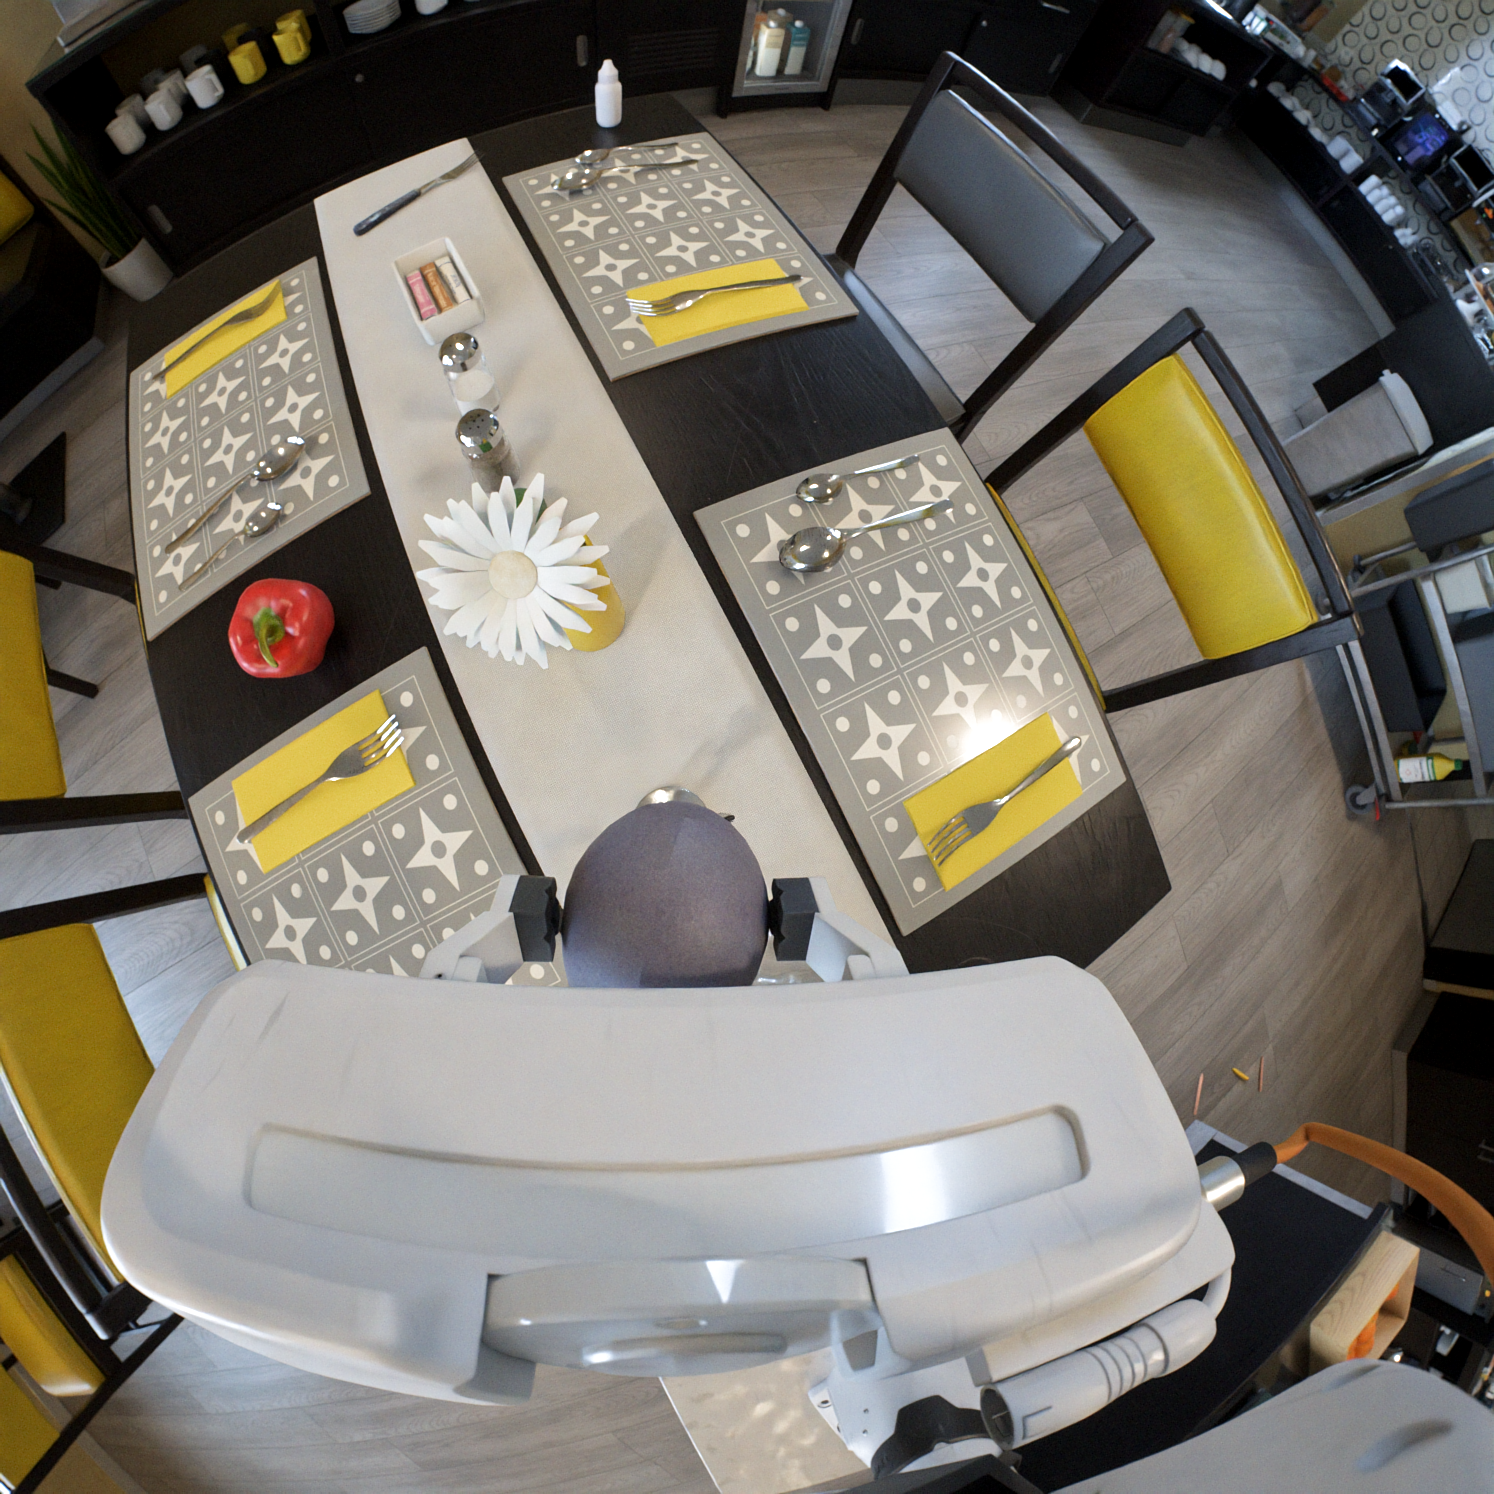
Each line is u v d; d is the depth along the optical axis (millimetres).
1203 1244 67
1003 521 501
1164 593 1448
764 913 154
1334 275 2230
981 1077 93
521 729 419
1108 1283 57
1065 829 486
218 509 382
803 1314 53
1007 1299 57
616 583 441
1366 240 1927
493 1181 70
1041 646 494
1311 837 1494
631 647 439
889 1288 59
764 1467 365
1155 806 1369
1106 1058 96
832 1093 90
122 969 891
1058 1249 62
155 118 509
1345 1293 525
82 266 792
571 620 222
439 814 399
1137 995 1312
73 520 943
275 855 369
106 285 946
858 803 451
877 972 127
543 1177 72
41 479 901
